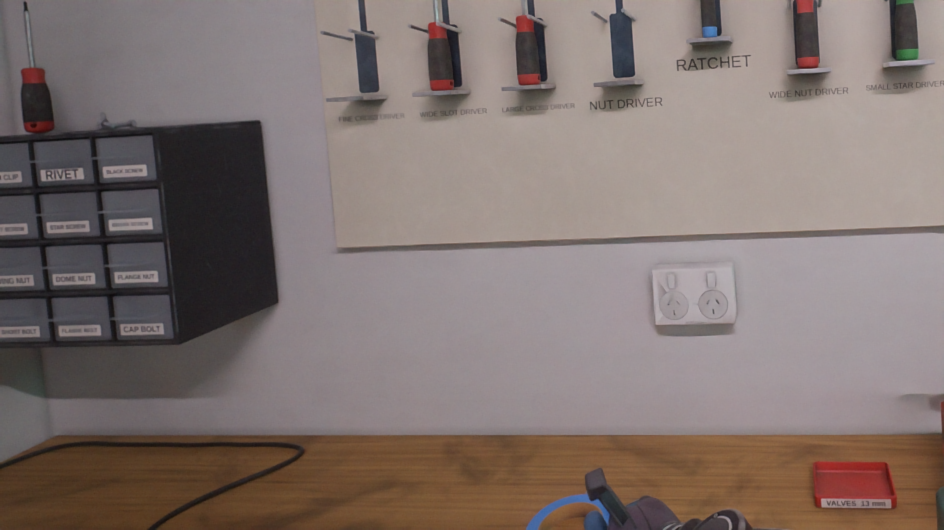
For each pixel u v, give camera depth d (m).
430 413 0.961
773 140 0.866
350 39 0.917
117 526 0.782
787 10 0.854
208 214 0.865
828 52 0.851
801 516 0.725
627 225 0.894
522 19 0.856
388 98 0.922
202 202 0.858
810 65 0.816
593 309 0.924
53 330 0.838
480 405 0.952
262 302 0.944
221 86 0.968
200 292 0.848
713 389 0.912
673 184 0.884
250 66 0.961
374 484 0.837
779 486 0.781
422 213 0.926
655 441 0.899
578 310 0.927
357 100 0.890
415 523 0.754
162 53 0.976
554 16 0.889
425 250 0.947
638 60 0.880
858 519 0.714
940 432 0.880
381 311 0.960
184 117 0.978
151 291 0.814
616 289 0.919
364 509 0.786
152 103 0.982
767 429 0.906
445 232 0.924
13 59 1.004
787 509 0.738
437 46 0.869
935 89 0.839
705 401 0.914
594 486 0.568
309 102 0.954
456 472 0.853
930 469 0.797
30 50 0.943
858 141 0.854
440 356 0.954
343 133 0.933
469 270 0.942
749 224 0.876
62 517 0.807
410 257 0.950
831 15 0.848
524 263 0.932
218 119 0.972
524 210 0.909
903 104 0.845
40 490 0.871
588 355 0.929
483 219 0.917
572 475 0.830
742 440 0.888
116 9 0.980
